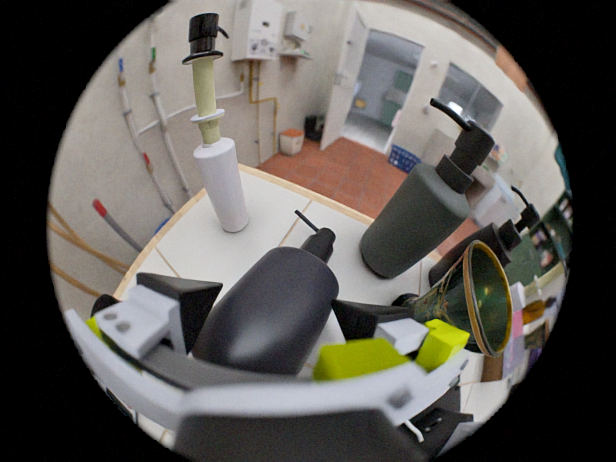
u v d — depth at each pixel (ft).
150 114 1.167
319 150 6.348
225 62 1.705
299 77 4.059
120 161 1.041
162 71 0.828
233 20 0.924
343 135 8.191
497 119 2.413
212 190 0.409
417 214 0.334
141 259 0.428
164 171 2.021
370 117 14.542
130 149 1.138
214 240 0.564
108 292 0.735
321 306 0.324
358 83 8.215
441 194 0.270
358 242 0.664
